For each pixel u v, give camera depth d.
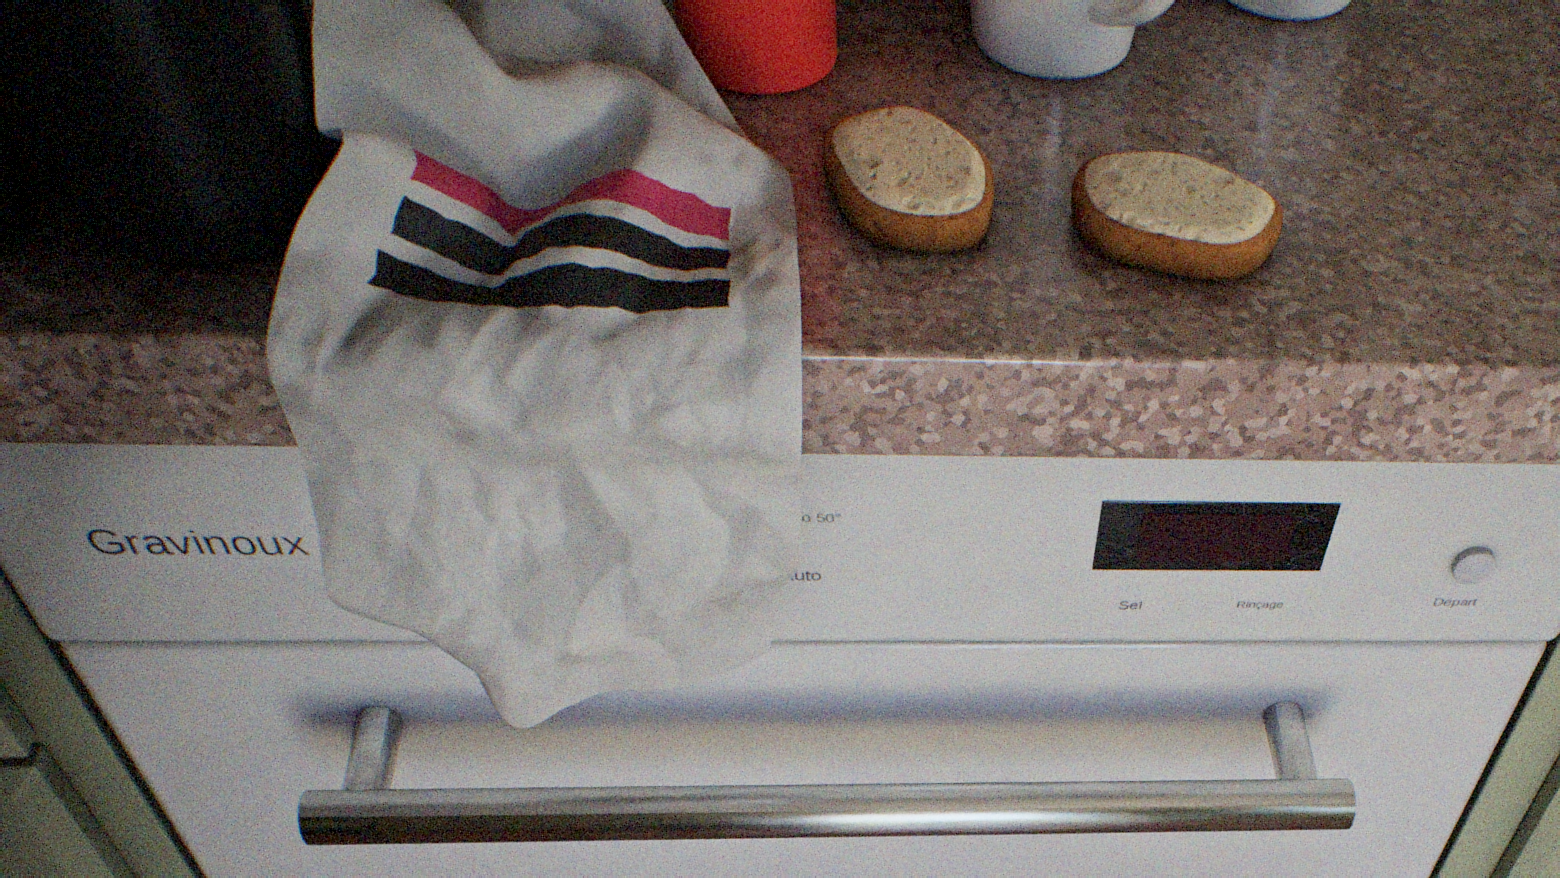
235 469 0.523
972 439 0.494
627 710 0.645
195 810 0.676
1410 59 0.592
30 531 0.538
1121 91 0.560
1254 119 0.558
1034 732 0.679
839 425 0.485
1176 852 0.765
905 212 0.485
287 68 0.431
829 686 0.643
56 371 0.446
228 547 0.551
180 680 0.609
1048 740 0.685
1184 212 0.494
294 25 0.431
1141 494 0.566
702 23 0.520
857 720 0.663
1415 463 0.565
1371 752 0.711
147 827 0.684
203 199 0.435
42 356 0.442
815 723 0.662
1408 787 0.736
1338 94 0.573
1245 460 0.557
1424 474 0.569
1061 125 0.544
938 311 0.479
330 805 0.598
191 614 0.576
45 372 0.446
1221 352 0.480
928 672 0.641
